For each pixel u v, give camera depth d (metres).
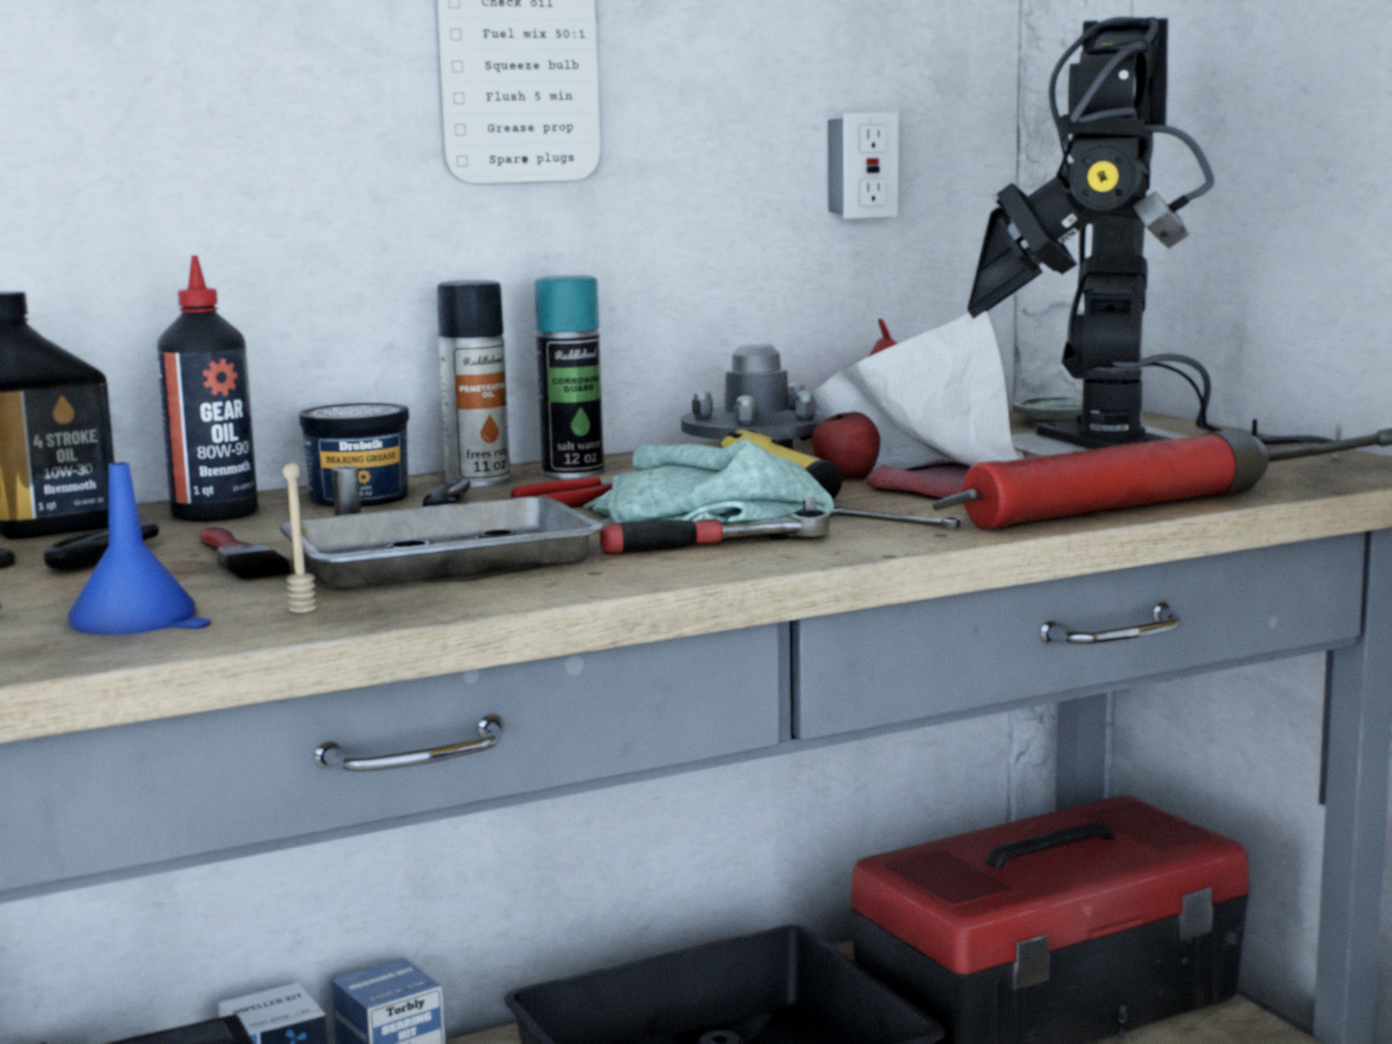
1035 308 2.253
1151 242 2.254
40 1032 1.860
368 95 1.838
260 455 1.855
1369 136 1.933
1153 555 1.620
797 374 2.117
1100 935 1.928
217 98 1.774
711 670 1.504
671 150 1.996
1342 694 1.879
